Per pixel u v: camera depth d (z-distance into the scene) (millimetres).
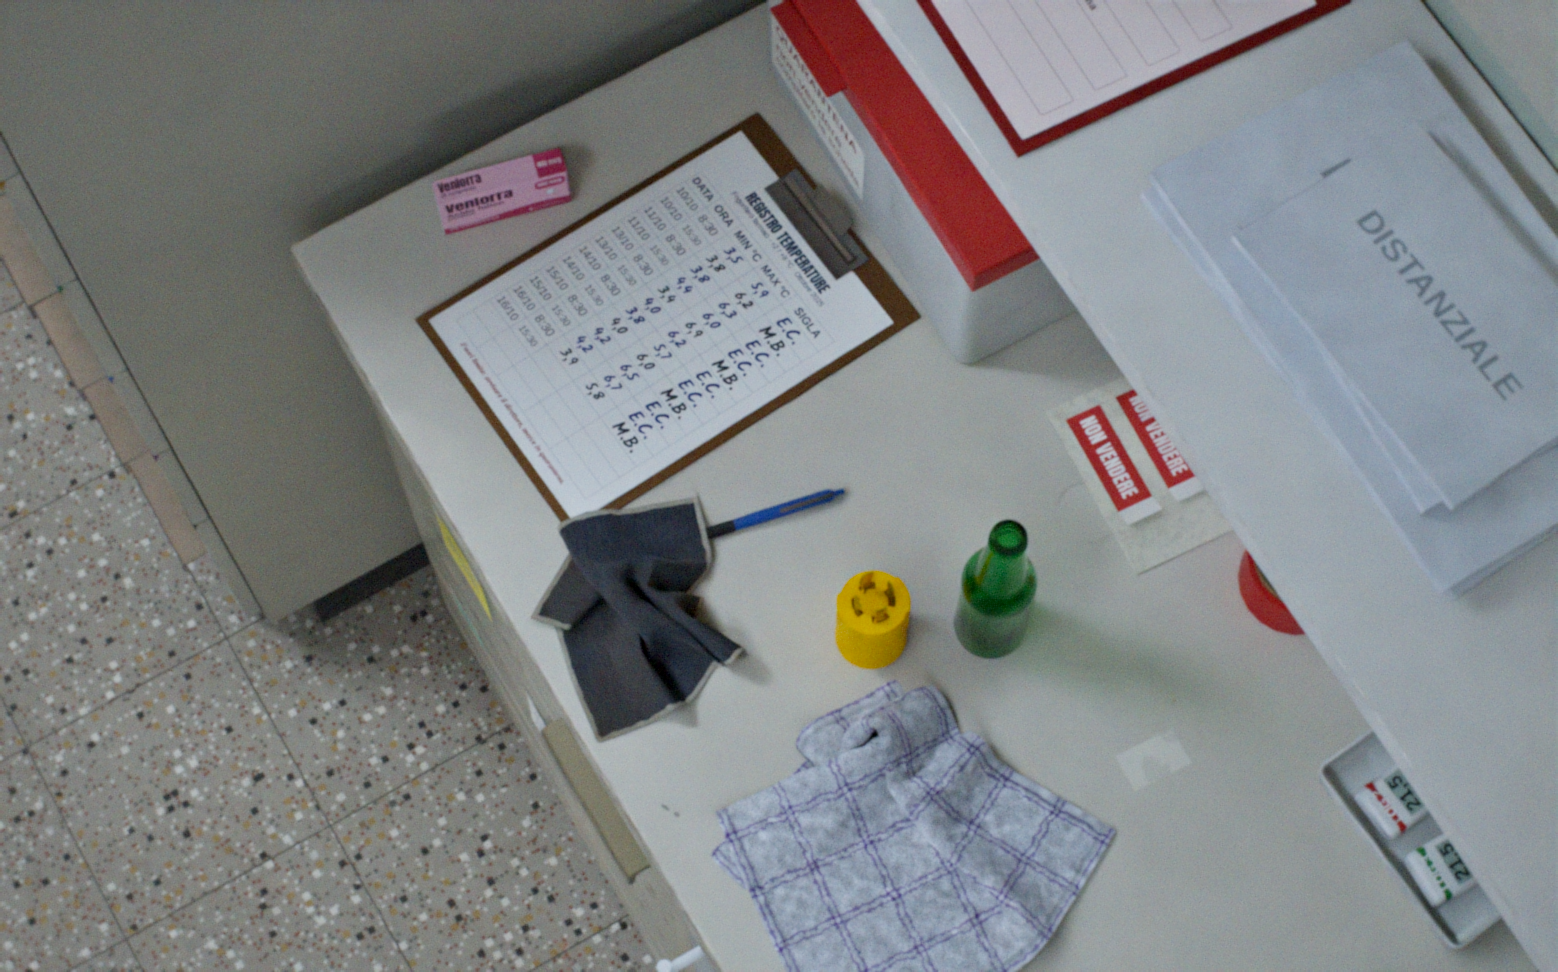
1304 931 1931
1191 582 2029
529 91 2213
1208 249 1552
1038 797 1963
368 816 2880
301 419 2491
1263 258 1532
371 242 2130
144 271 2120
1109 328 1555
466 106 2179
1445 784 1455
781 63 2140
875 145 2008
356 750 2907
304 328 2346
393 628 2959
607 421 2069
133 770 2896
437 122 2175
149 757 2902
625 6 2181
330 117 2080
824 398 2083
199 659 2944
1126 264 1570
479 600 2405
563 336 2095
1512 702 1473
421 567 2979
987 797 1962
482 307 2104
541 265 2118
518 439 2063
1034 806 1960
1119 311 1559
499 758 2906
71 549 2990
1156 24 1625
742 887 1937
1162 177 1569
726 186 2145
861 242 2129
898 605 1940
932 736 1969
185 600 2969
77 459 3031
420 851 2867
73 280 2104
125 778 2893
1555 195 1590
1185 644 2011
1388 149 1560
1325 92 1592
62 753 2902
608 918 2842
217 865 2858
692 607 2004
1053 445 2070
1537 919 1427
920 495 2054
